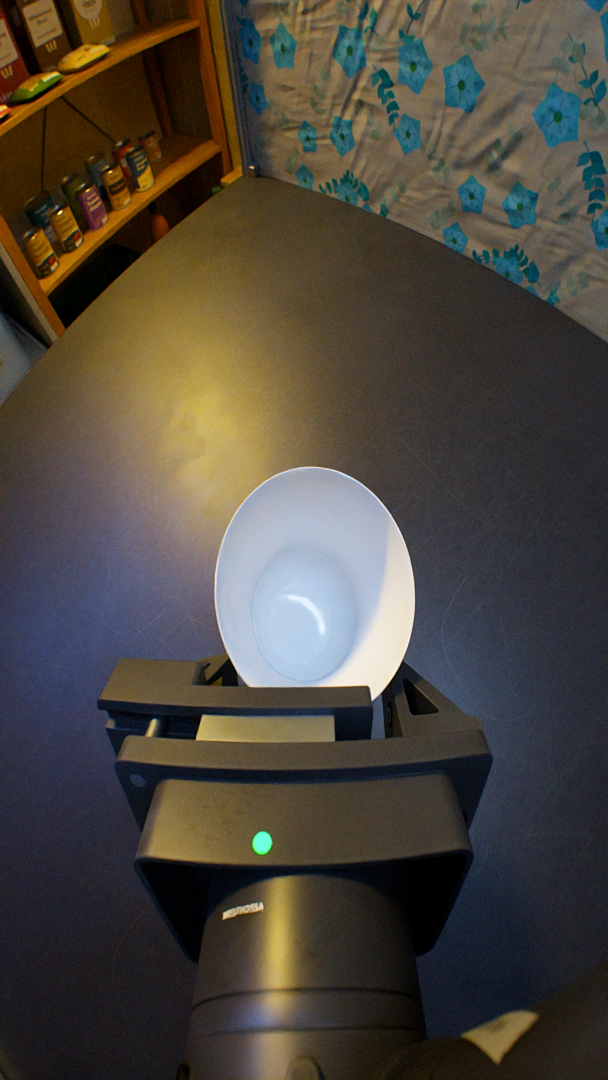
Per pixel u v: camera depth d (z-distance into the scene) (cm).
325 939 6.0
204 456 39.4
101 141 103.5
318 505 17.2
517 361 44.9
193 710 9.7
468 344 45.7
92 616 33.0
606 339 47.1
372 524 16.7
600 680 30.8
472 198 46.5
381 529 16.4
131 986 21.9
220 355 44.9
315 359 44.4
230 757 8.5
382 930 6.5
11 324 93.2
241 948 5.9
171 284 51.0
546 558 35.2
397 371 43.7
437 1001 22.2
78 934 23.0
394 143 47.2
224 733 9.3
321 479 15.9
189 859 6.7
